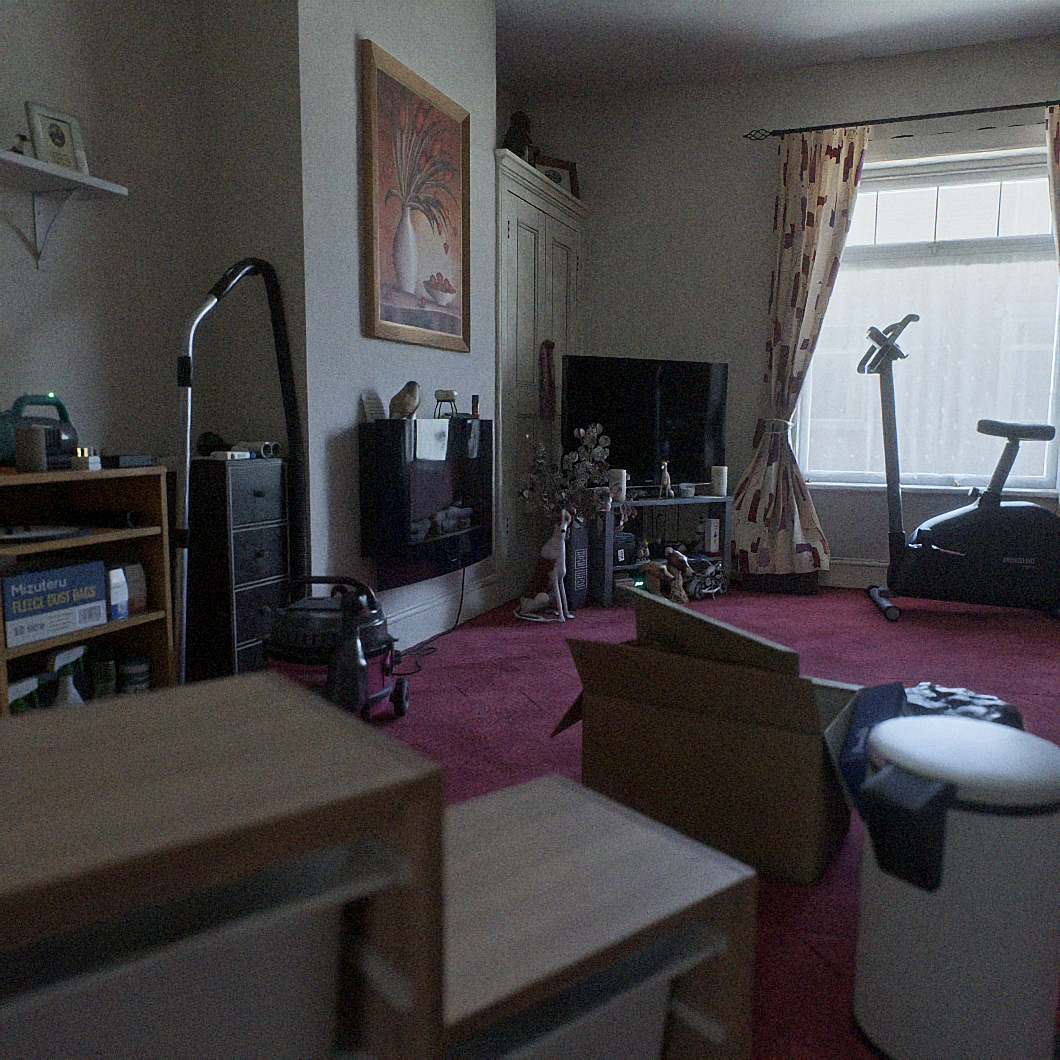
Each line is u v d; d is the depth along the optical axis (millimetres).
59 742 758
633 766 1841
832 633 3687
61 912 577
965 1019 1144
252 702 868
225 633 2574
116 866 557
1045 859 1115
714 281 4774
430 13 3319
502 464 4131
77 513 2255
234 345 2826
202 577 2587
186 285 2731
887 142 4375
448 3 3443
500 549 4137
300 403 2759
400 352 3247
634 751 1836
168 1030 635
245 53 2690
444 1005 730
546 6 3857
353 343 2962
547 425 4648
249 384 2822
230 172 2758
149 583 2266
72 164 2209
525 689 2892
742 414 4799
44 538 1933
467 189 3610
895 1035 1202
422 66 3285
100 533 2079
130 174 2512
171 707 851
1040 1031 1157
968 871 1120
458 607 3758
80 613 2035
